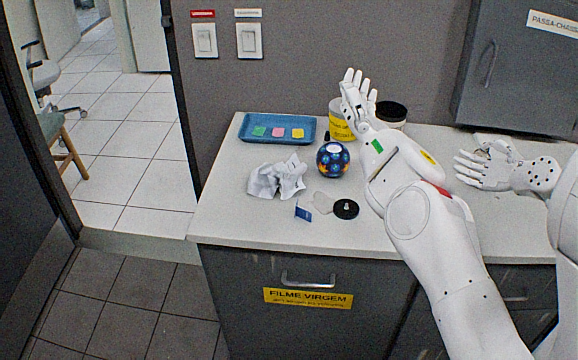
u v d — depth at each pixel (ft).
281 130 3.980
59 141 8.702
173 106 10.145
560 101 3.468
